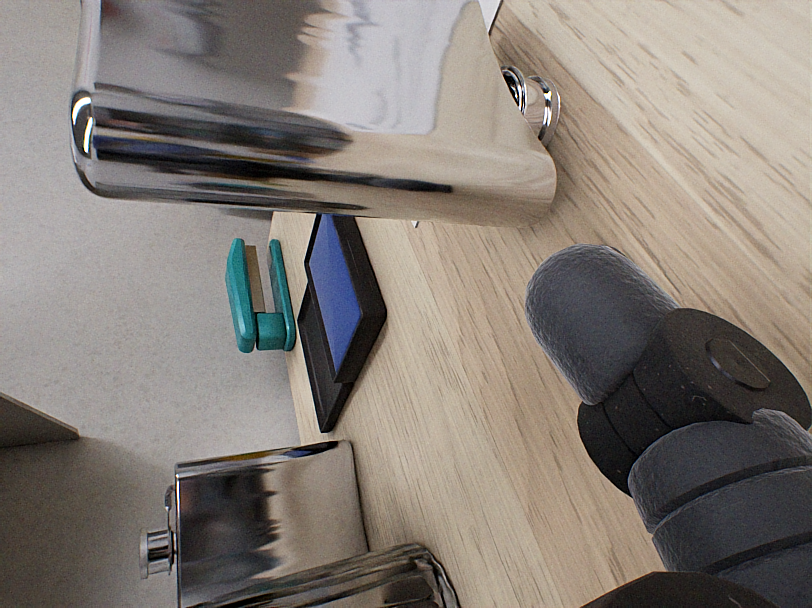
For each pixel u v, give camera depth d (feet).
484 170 0.389
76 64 0.298
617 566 0.445
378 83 0.397
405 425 0.841
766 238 0.330
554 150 0.508
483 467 0.633
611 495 0.450
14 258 1.681
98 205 1.951
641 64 0.414
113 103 0.280
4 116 2.094
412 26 0.459
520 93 0.480
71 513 1.268
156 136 0.289
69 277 1.704
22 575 1.158
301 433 1.505
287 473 0.997
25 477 1.286
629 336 0.256
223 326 1.782
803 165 0.310
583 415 0.286
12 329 1.523
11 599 1.125
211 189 0.317
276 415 1.629
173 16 0.347
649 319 0.257
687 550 0.207
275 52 0.368
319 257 1.130
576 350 0.275
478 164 0.386
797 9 0.311
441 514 0.734
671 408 0.231
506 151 0.404
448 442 0.712
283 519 0.964
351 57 0.403
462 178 0.382
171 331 1.700
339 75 0.383
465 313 0.665
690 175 0.377
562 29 0.495
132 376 1.553
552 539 0.521
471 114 0.423
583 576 0.482
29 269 1.673
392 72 0.414
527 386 0.553
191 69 0.322
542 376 0.530
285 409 1.653
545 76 0.518
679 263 0.386
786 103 0.318
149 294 1.766
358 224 1.028
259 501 0.960
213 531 0.910
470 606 0.667
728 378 0.231
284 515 0.968
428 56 0.448
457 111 0.417
